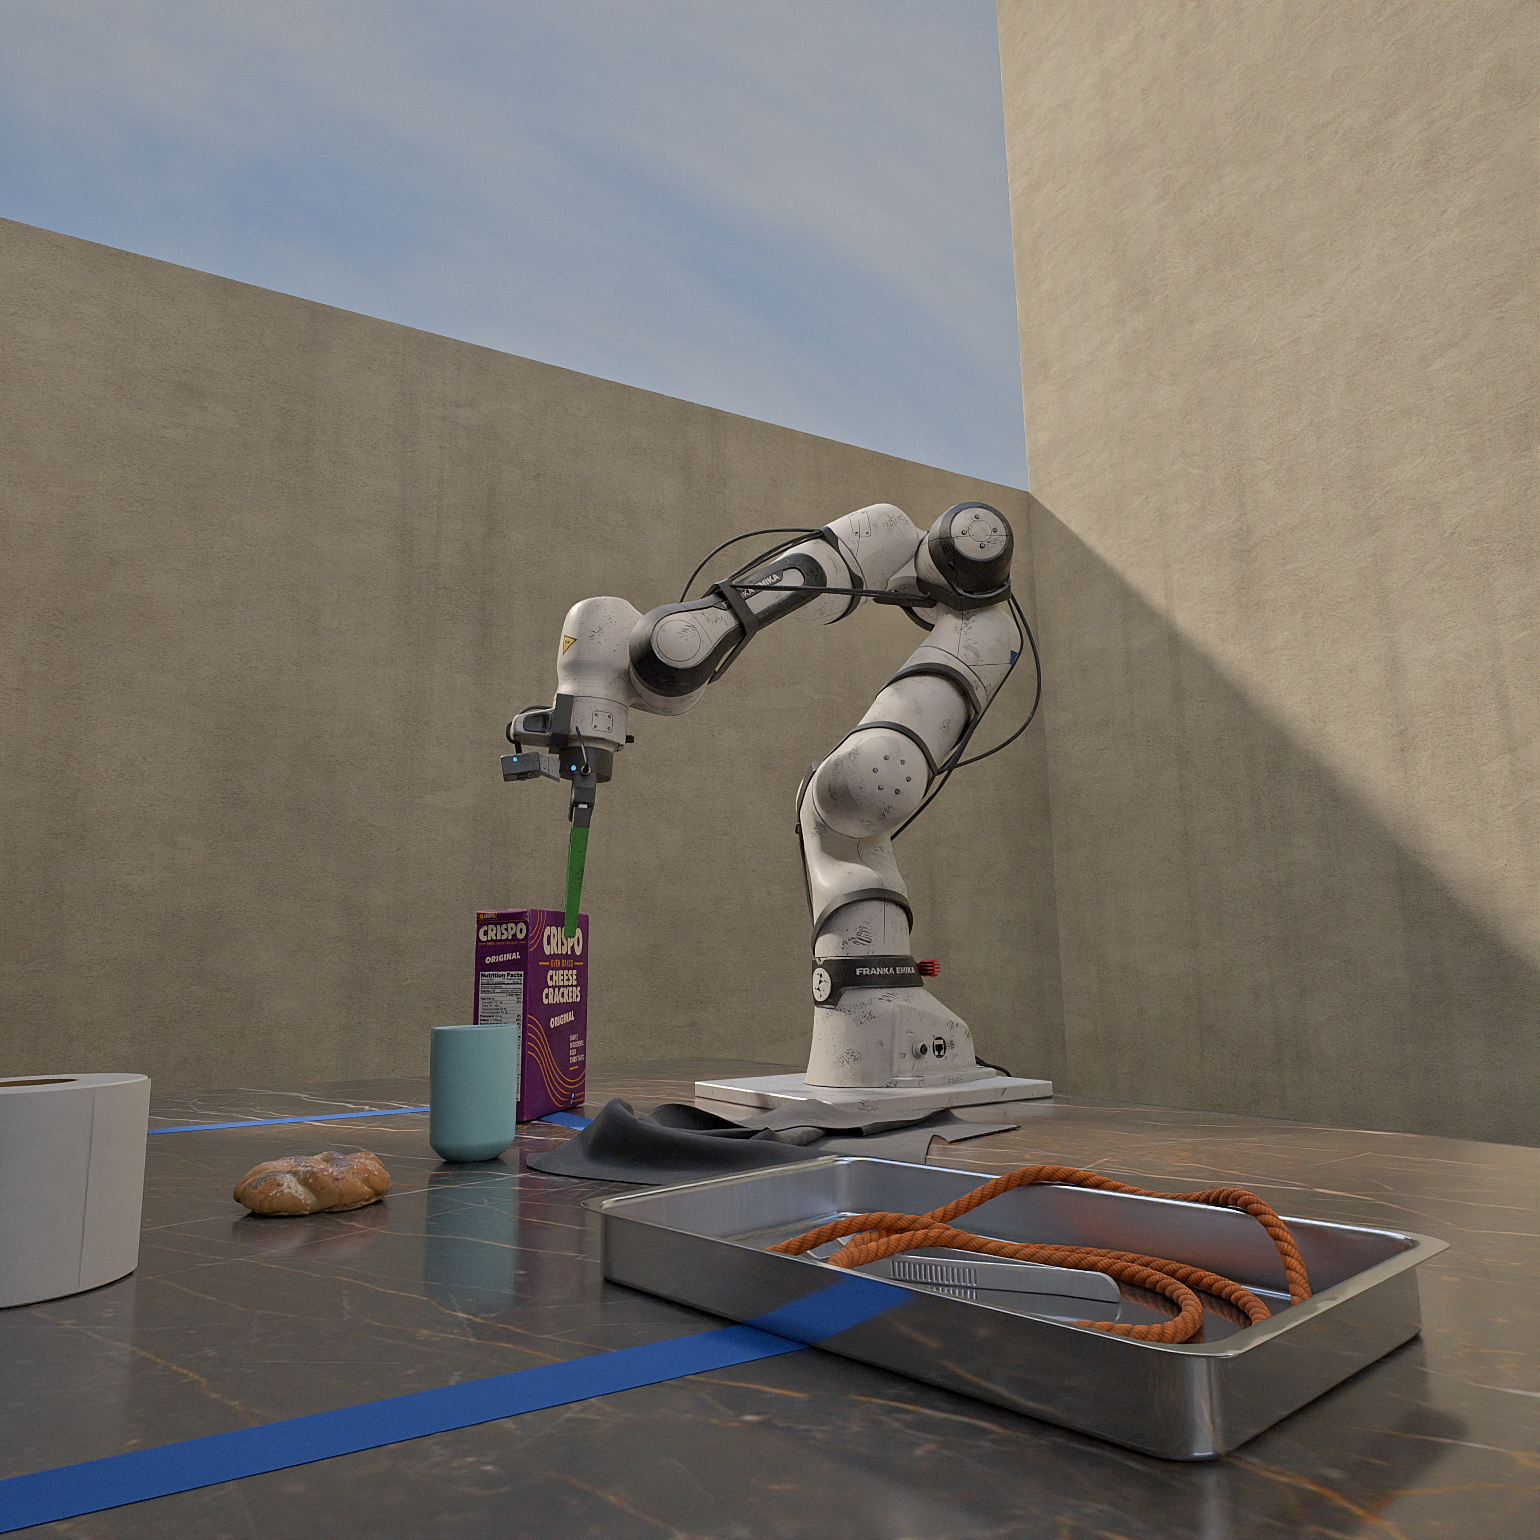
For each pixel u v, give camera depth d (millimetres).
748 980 3778
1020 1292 500
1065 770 4586
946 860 4311
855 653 4248
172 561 3070
